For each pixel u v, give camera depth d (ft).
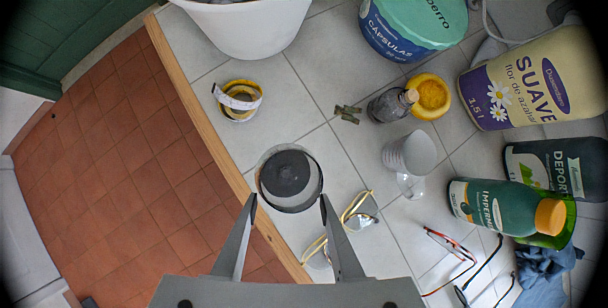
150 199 3.830
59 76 3.497
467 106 1.131
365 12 0.998
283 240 1.073
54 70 3.226
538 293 1.246
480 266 1.178
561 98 0.585
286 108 1.087
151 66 3.846
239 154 1.068
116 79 3.778
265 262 3.990
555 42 0.519
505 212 0.740
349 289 0.304
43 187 3.579
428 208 1.143
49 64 3.015
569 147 0.720
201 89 1.055
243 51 0.938
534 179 0.968
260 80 1.078
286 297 0.291
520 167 1.050
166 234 3.847
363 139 1.115
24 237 3.098
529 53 0.647
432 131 1.148
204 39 1.057
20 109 2.926
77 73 3.685
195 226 3.900
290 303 0.282
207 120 1.050
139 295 3.765
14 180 3.384
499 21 1.165
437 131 1.151
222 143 1.057
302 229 1.087
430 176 1.145
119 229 3.759
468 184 0.982
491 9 1.166
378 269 1.117
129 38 3.799
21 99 2.791
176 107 3.888
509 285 1.208
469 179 1.010
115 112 3.777
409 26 0.818
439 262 1.149
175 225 3.865
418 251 1.137
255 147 1.074
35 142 3.563
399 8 0.816
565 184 0.768
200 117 1.047
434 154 1.148
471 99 1.075
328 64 1.105
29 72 2.718
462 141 1.166
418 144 1.140
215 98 1.060
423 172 1.141
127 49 3.797
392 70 1.133
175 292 0.278
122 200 3.777
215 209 3.931
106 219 3.737
